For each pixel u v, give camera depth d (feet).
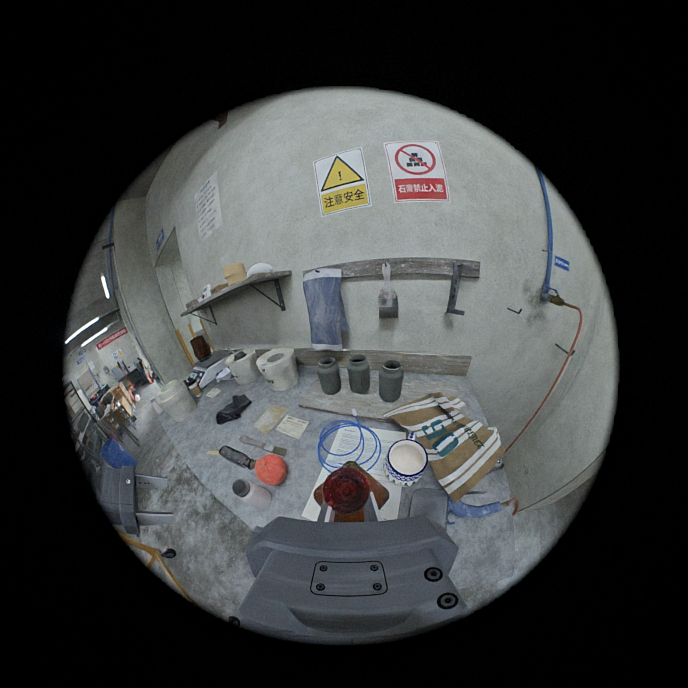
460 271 1.225
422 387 1.820
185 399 1.846
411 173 0.876
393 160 0.828
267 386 2.388
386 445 1.307
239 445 1.436
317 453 1.330
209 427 1.673
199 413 1.932
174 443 1.387
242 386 2.480
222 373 2.819
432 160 0.687
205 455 1.290
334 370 1.771
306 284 1.821
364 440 1.393
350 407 1.733
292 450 1.376
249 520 0.783
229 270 1.655
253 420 1.763
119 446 2.191
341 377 2.260
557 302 0.697
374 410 1.642
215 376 2.822
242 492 0.732
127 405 5.250
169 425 1.686
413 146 0.634
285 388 2.232
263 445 1.394
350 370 1.748
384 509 0.837
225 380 2.755
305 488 1.044
